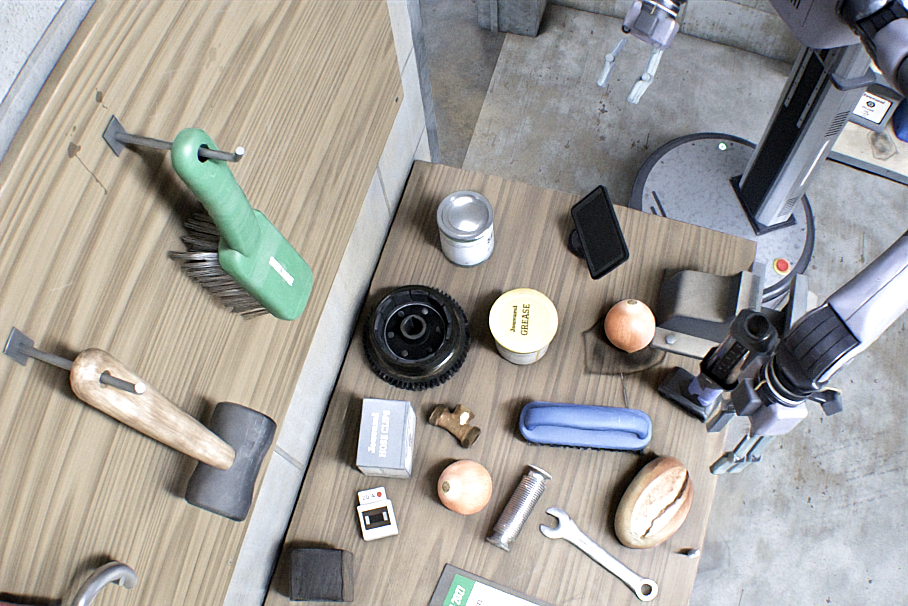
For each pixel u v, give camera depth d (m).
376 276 1.345
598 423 1.136
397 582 1.166
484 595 1.145
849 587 1.907
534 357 1.238
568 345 1.278
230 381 0.835
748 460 0.941
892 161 2.246
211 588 0.906
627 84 2.516
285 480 1.156
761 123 2.434
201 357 0.752
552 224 1.356
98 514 0.614
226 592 0.961
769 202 1.906
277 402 0.997
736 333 0.916
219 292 0.684
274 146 0.794
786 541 1.974
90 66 0.467
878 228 2.275
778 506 2.010
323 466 1.237
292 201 0.882
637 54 2.559
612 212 1.224
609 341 1.275
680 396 1.202
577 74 2.542
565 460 1.213
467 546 1.178
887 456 2.024
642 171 2.109
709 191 2.069
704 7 2.424
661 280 1.306
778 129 1.728
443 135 2.490
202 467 0.696
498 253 1.344
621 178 2.392
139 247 0.593
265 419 0.715
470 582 1.153
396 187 1.364
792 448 2.062
